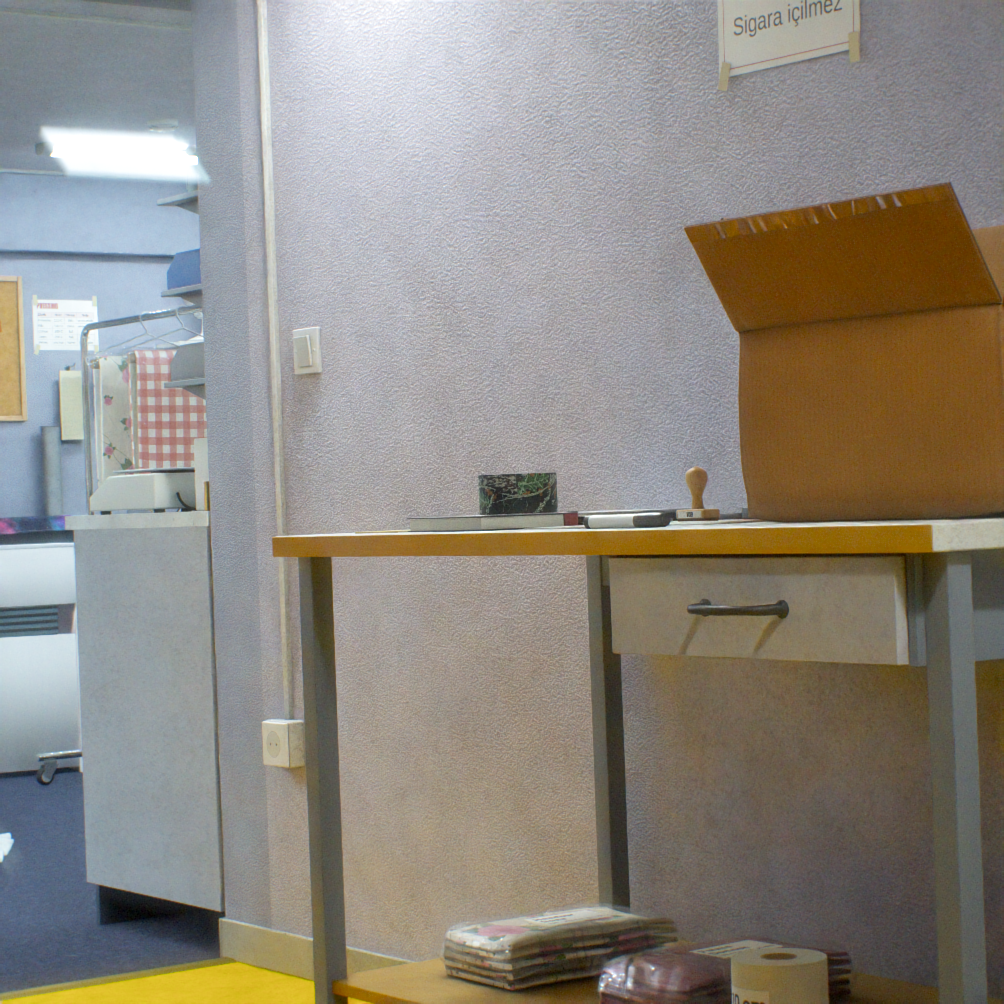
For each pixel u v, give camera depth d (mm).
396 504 4422
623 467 3902
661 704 3845
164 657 5137
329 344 4585
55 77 8044
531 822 4128
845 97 3477
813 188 3535
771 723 3643
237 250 4843
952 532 2534
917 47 3363
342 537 3409
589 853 4004
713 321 3718
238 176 4831
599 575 3860
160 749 5164
